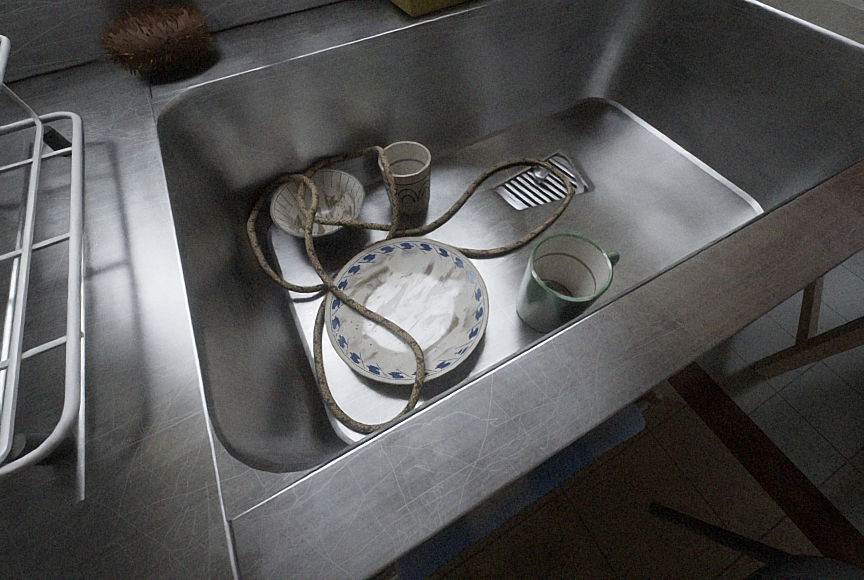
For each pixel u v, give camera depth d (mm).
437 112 466
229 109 343
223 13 362
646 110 537
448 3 385
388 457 156
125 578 136
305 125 392
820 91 365
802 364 860
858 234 214
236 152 376
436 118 472
